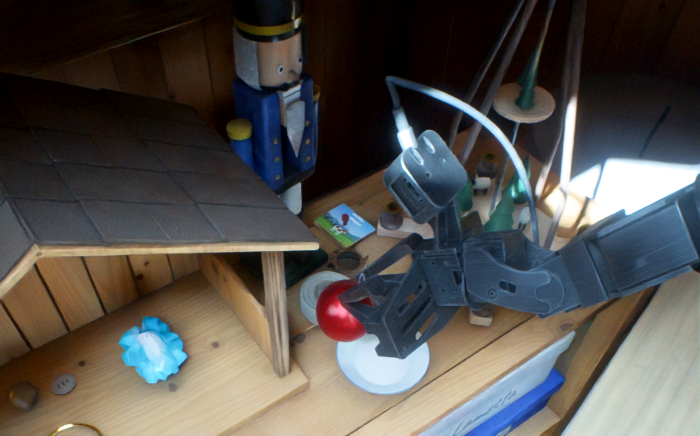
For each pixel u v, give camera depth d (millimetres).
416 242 511
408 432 629
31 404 623
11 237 354
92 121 489
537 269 391
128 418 627
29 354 674
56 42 965
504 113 616
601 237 333
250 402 636
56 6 756
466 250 419
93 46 1129
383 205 828
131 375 657
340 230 791
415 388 660
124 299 706
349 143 1809
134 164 464
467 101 690
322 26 1480
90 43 1086
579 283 372
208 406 634
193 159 512
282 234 475
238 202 486
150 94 1338
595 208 821
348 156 1844
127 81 1288
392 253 522
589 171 927
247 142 585
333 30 1507
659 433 538
